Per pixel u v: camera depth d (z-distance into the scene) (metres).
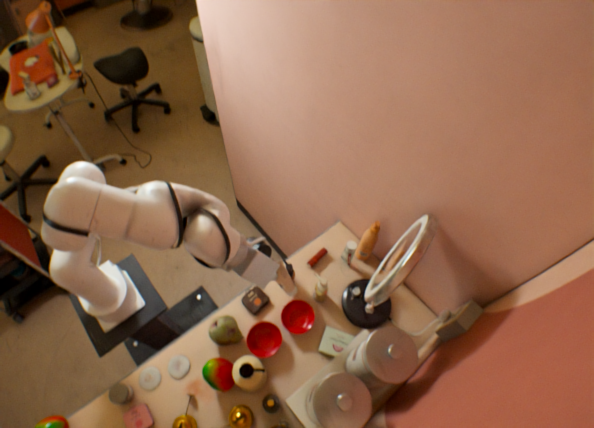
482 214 0.580
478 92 0.462
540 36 0.352
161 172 2.133
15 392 1.366
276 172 1.238
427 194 0.668
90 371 1.466
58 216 0.429
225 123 1.388
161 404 0.734
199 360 0.795
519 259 0.563
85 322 0.828
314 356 0.816
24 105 1.445
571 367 0.240
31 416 1.319
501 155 0.488
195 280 1.751
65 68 1.610
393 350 0.529
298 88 0.824
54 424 0.632
